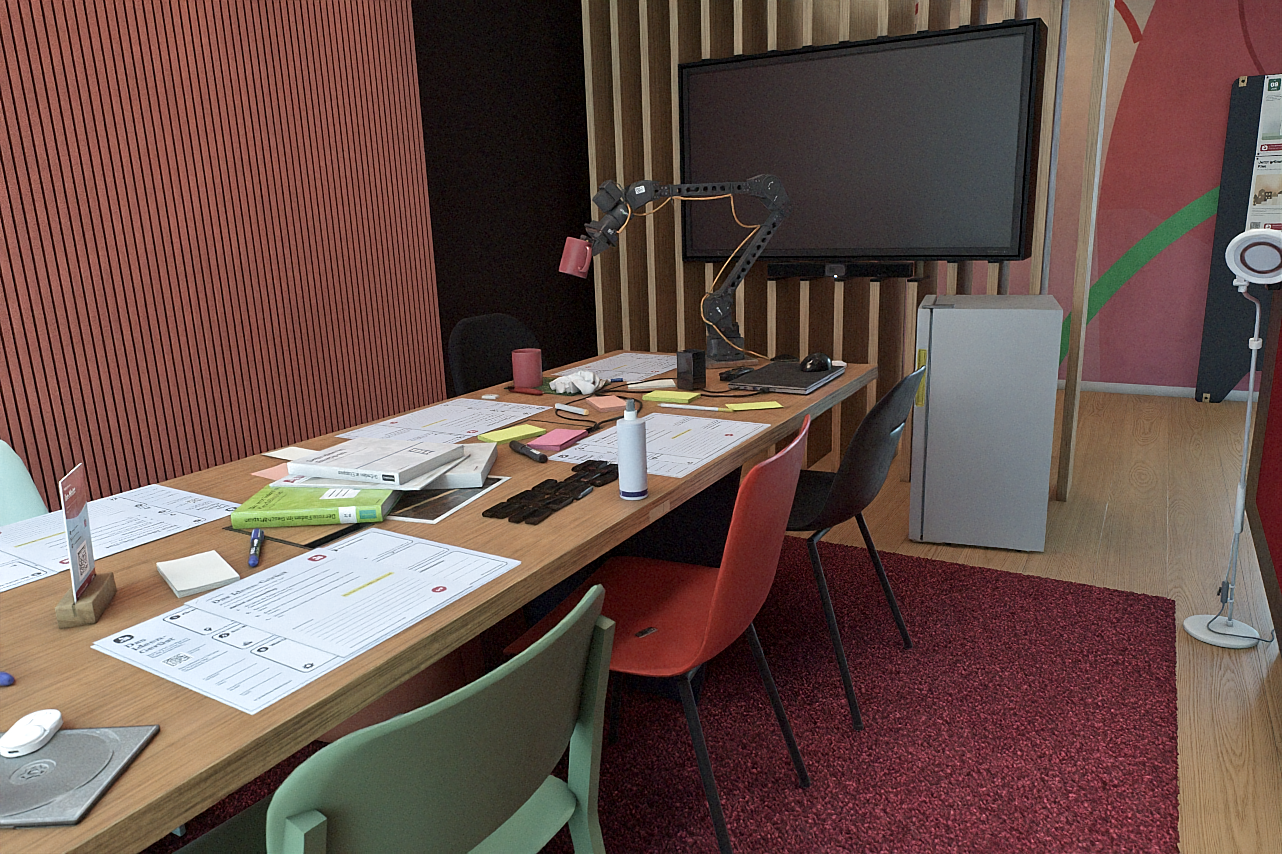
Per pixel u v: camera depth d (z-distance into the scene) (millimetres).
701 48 4149
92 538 1352
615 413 2069
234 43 2766
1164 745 1941
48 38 2314
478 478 1533
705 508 2013
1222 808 1766
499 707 856
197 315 2742
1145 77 5024
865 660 2346
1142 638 2417
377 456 1568
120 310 2537
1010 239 3423
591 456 1710
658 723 2099
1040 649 2373
